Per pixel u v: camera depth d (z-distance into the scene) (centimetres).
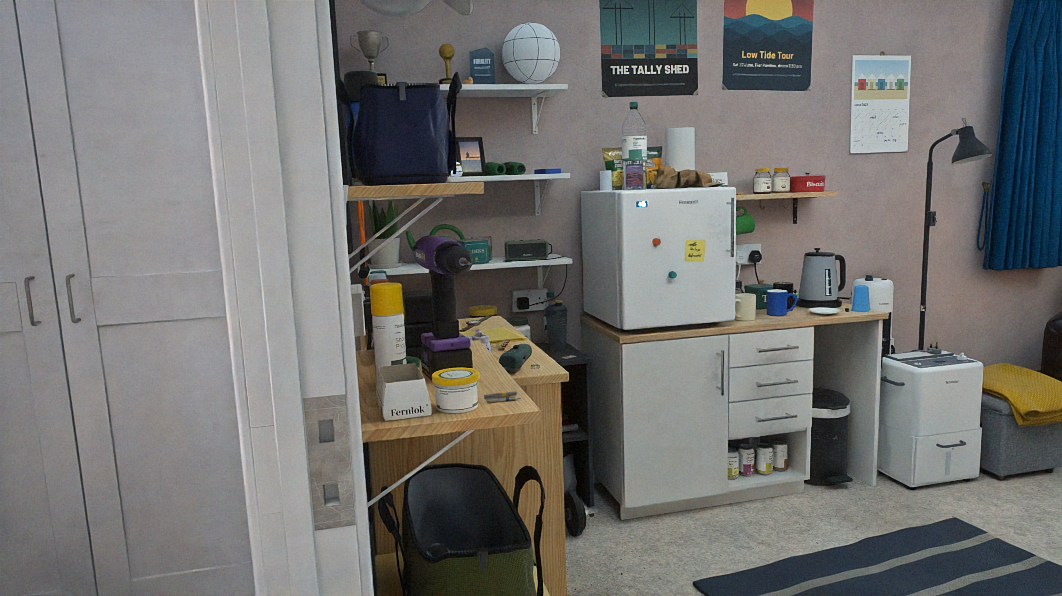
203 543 210.3
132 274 195.6
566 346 288.5
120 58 187.6
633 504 266.7
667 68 295.6
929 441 285.1
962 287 347.4
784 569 232.3
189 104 193.0
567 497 265.4
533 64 261.5
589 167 293.7
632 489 265.7
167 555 208.3
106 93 188.0
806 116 314.2
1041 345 364.4
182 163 194.7
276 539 81.0
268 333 76.4
